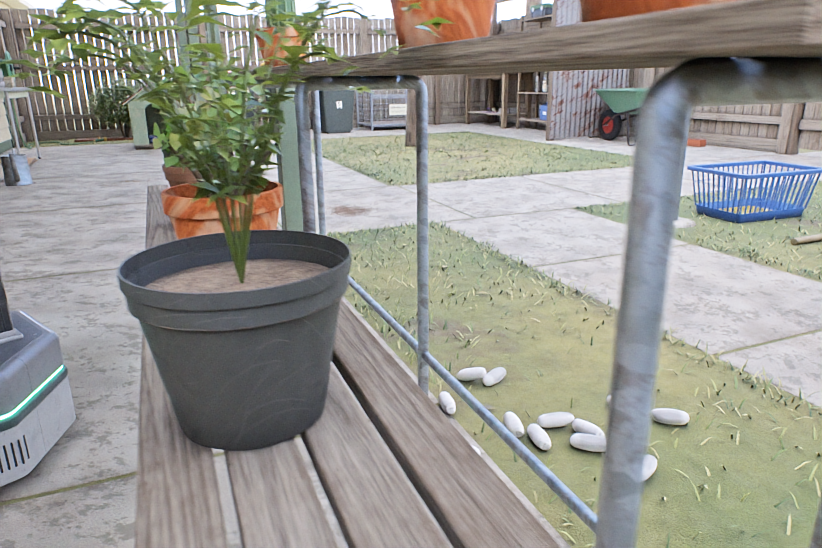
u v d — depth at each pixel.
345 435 0.516
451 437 0.511
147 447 0.503
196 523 0.415
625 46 0.299
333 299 0.483
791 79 0.313
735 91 0.302
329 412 0.552
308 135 1.042
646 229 0.309
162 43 8.811
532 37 0.369
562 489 0.830
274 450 0.496
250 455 0.490
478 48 0.431
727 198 3.518
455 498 0.436
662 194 0.302
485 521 0.413
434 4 0.695
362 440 0.508
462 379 1.556
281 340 0.459
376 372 0.627
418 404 0.564
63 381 1.296
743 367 1.586
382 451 0.493
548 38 0.355
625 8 0.391
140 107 7.046
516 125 9.467
